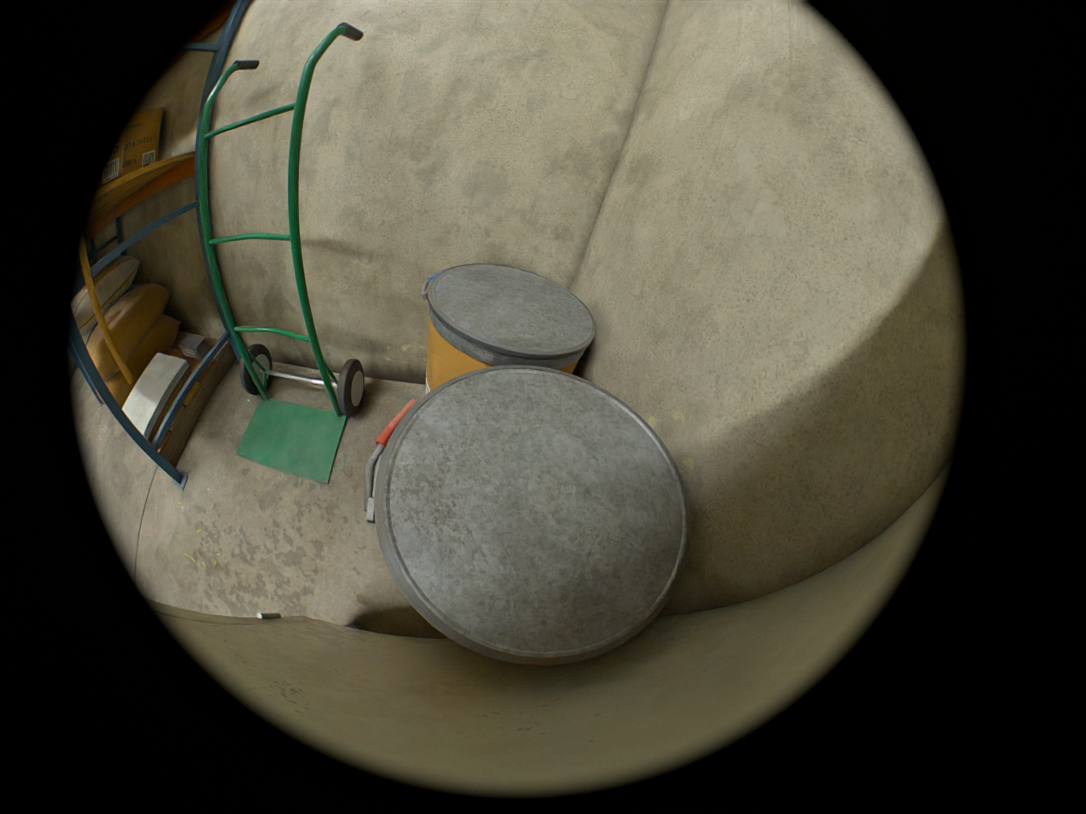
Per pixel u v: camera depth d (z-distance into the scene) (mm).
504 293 569
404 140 464
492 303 519
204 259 413
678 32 205
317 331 765
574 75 393
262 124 284
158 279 342
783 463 164
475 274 613
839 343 118
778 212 182
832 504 84
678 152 344
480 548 182
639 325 472
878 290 64
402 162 500
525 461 267
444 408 295
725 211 269
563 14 258
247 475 445
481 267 658
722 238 281
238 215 425
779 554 119
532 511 222
